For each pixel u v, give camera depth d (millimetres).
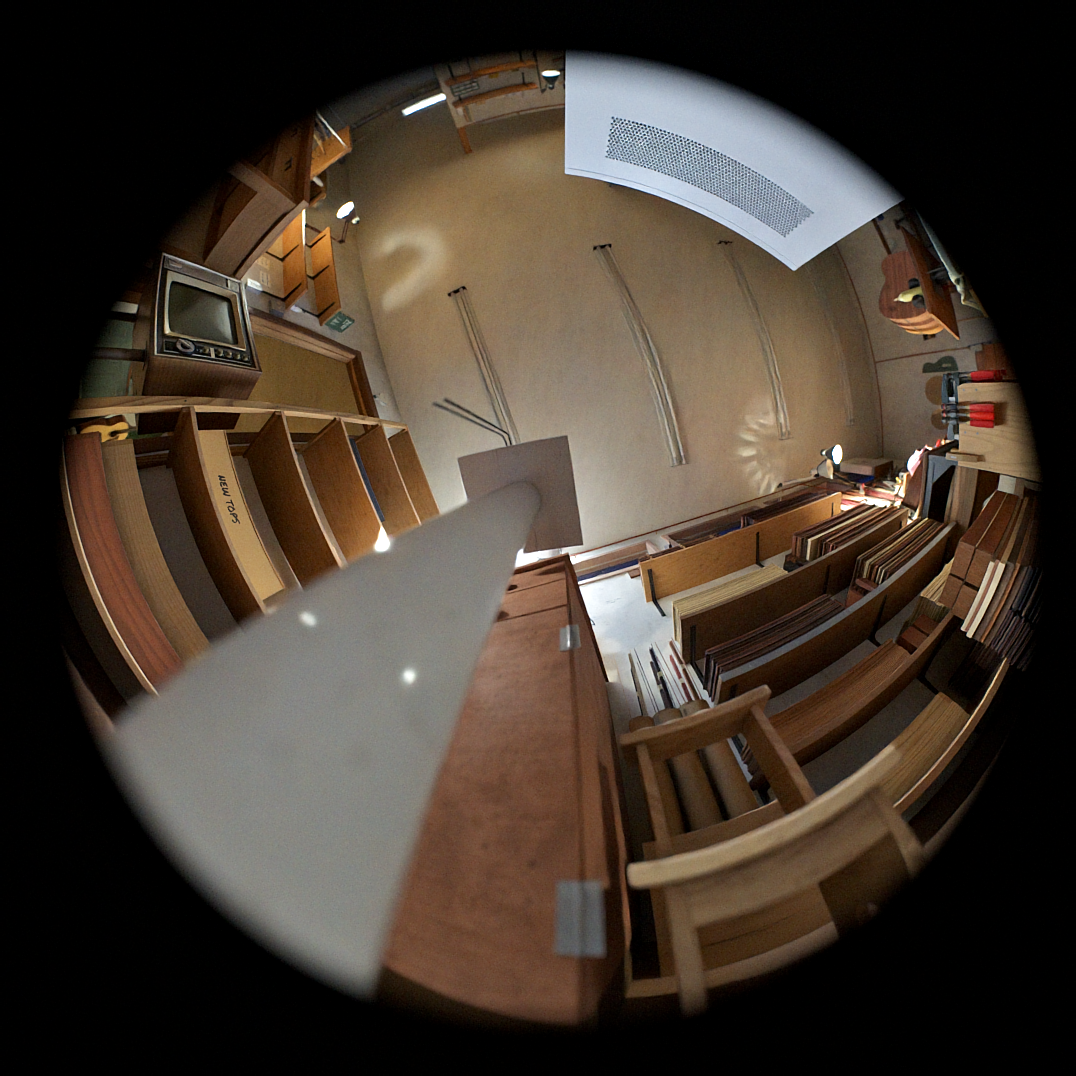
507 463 661
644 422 1990
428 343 1765
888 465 1221
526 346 1789
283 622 59
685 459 2063
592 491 2241
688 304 1517
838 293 1007
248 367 390
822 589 727
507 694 318
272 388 1796
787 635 529
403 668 80
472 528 215
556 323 1698
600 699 569
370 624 81
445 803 171
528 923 58
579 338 1745
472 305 1631
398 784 50
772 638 554
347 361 1400
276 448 607
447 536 177
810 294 1153
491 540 225
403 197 958
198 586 371
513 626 488
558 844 121
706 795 301
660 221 1139
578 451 2118
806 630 503
